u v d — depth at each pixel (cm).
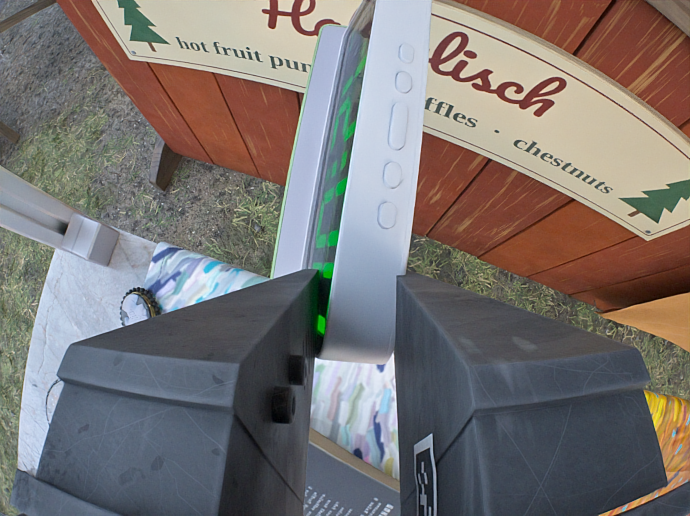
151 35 42.3
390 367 21.5
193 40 42.1
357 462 18.8
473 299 7.3
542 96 32.0
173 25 39.3
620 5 18.2
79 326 21.6
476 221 72.6
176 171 103.5
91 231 20.2
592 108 29.7
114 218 100.4
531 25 25.6
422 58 11.5
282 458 5.8
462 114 40.9
